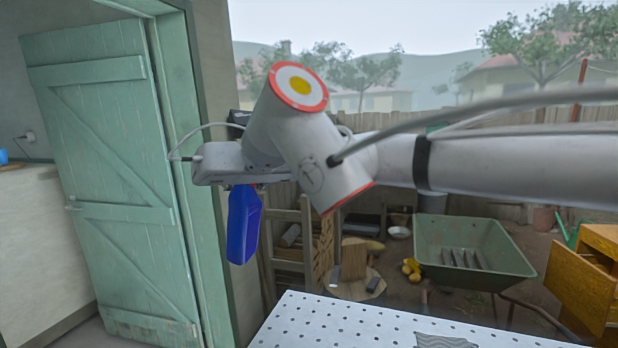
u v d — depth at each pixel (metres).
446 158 0.323
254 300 1.875
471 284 1.672
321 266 2.210
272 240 2.094
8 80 1.860
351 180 0.307
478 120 0.313
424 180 0.345
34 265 1.763
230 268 1.595
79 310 2.032
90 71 1.354
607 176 0.245
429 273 1.708
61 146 1.572
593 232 1.402
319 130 0.319
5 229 1.627
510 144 0.293
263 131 0.353
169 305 1.667
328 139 0.318
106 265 1.751
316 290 2.080
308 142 0.314
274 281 1.966
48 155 1.944
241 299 1.720
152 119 1.354
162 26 1.235
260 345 0.744
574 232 2.681
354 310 0.858
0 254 1.612
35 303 1.777
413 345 0.725
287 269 1.860
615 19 6.259
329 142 0.317
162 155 1.397
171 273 1.612
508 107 0.166
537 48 7.252
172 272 1.607
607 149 0.249
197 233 1.509
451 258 2.072
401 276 2.497
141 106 1.351
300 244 1.964
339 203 0.304
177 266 1.583
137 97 1.343
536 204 3.320
